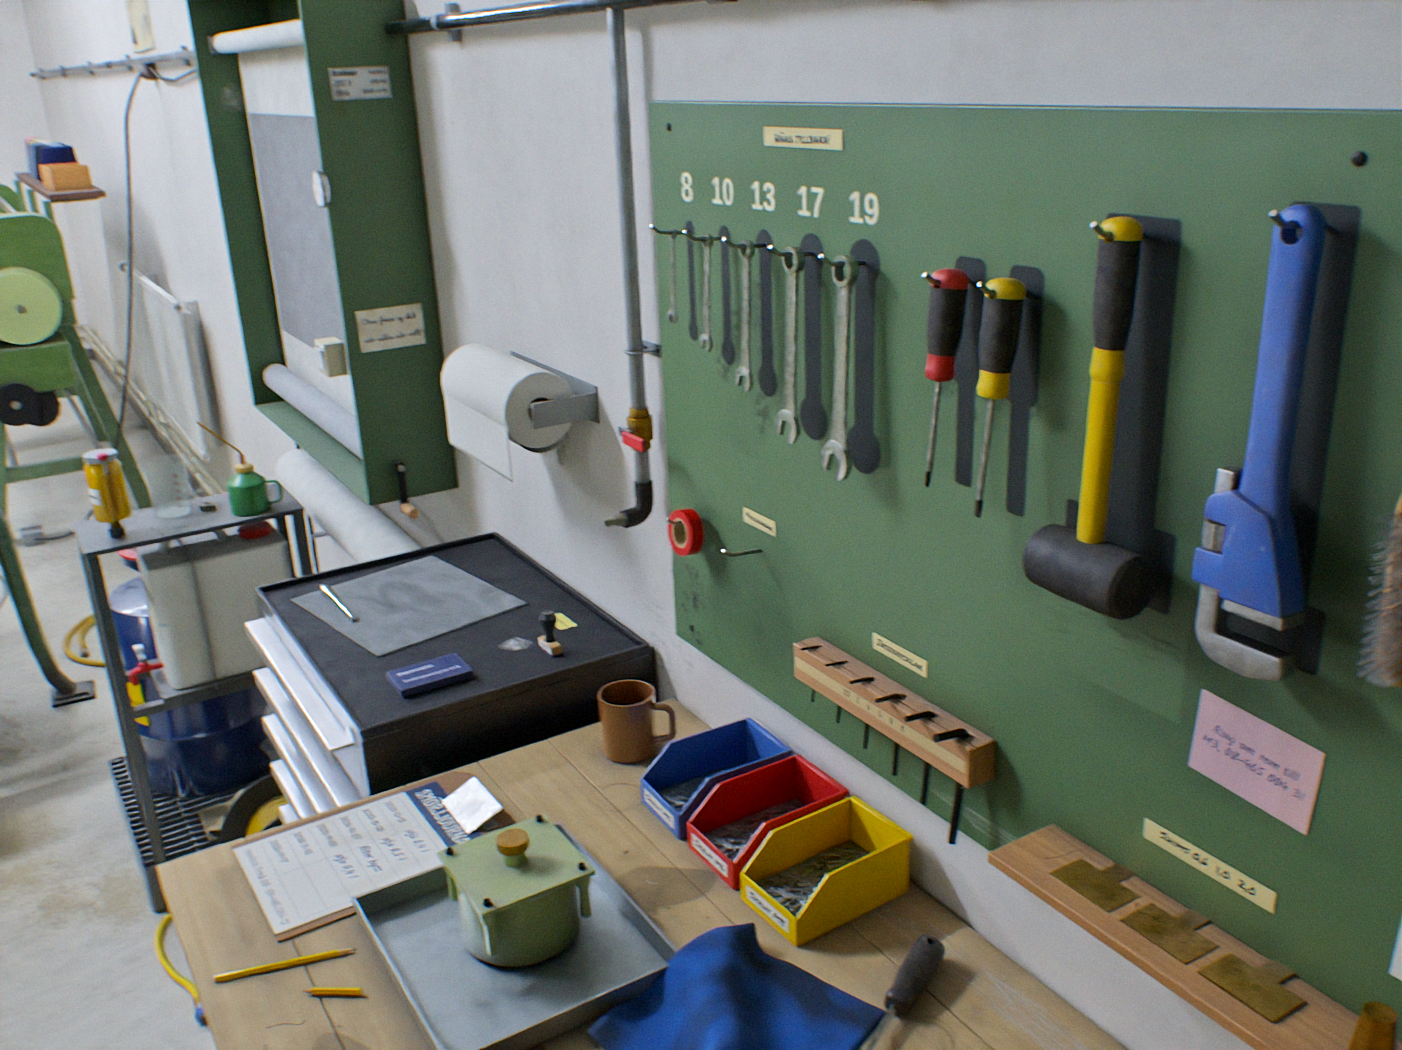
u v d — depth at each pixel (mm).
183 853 2953
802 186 1338
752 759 1709
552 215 1941
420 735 1775
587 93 1759
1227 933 1052
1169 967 1016
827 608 1471
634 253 1685
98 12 5393
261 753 3236
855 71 1263
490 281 2217
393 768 1767
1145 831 1109
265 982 1356
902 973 1289
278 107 2828
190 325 4734
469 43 2072
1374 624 821
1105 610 1016
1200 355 955
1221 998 981
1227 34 906
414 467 2543
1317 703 932
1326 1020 955
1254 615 905
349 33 2249
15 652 4300
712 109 1453
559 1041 1257
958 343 1146
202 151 4127
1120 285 962
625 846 1565
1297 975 1001
